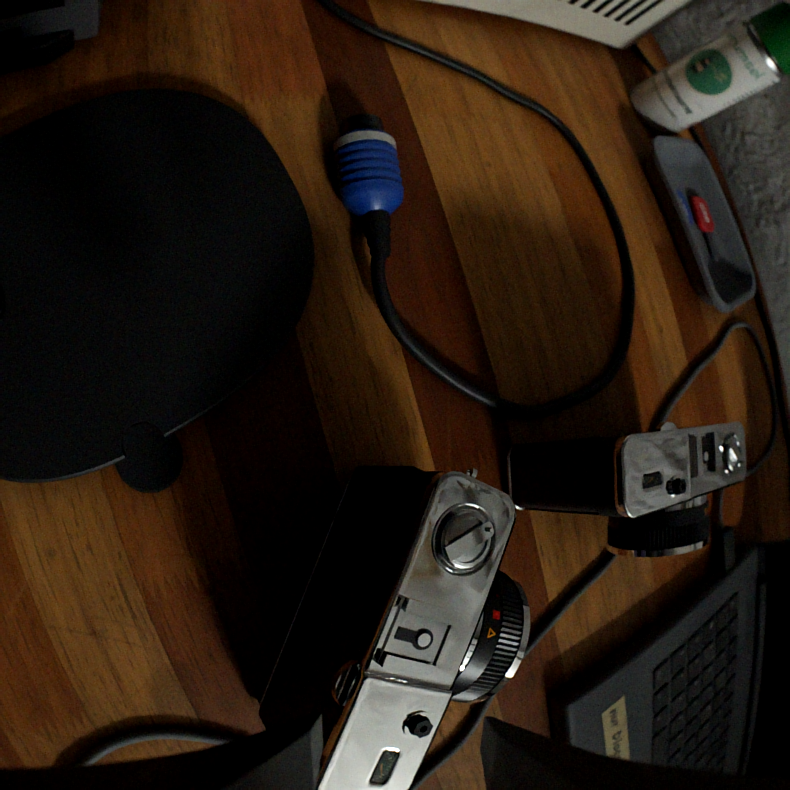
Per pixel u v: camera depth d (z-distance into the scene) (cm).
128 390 15.5
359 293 20.8
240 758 5.9
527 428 23.8
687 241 31.0
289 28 21.0
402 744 12.1
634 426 27.4
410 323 21.7
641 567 26.5
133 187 16.1
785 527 37.3
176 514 16.6
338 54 22.1
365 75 22.6
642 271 29.9
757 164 41.0
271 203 18.5
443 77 24.8
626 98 33.5
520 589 16.1
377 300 20.1
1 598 13.0
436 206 23.2
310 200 20.4
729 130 42.4
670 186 29.9
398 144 22.8
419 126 23.5
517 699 21.7
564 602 23.2
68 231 14.9
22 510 14.0
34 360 14.0
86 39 16.3
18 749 11.7
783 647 28.8
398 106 23.1
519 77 27.8
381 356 20.9
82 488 15.2
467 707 20.5
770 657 29.6
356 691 11.8
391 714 12.1
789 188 38.6
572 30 29.9
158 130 16.7
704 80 27.4
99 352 15.1
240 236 17.8
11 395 13.5
